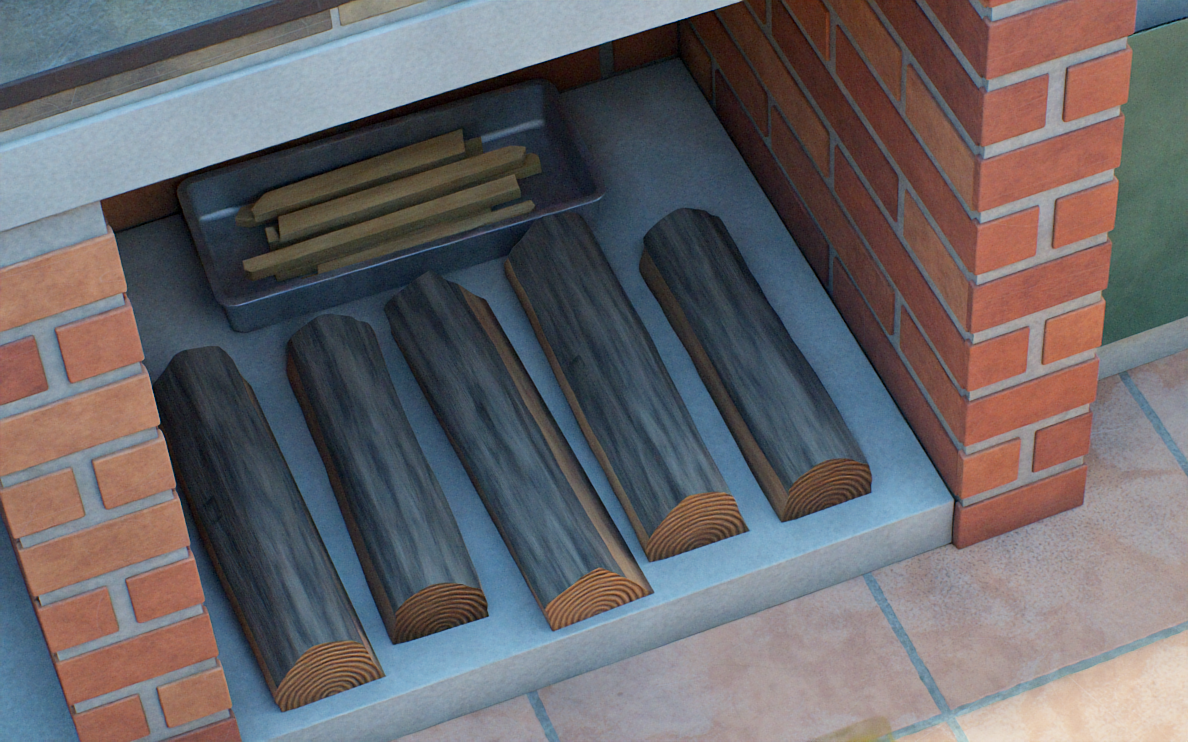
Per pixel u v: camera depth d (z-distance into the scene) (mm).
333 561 2537
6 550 2561
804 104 2594
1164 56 2393
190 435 2564
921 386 2549
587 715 2495
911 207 2419
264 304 2685
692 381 2646
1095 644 2514
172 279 2757
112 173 1916
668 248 2675
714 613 2531
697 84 2903
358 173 2798
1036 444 2519
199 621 2270
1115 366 2694
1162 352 2707
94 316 2003
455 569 2456
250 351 2695
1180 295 2631
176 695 2322
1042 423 2504
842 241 2615
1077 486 2585
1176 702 2471
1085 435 2536
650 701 2501
